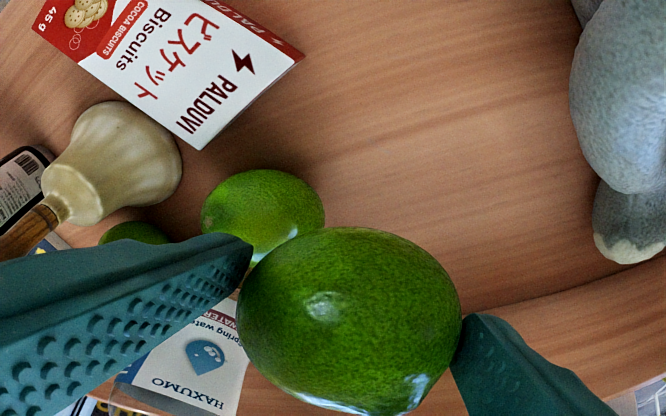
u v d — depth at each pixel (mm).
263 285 75
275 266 77
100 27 117
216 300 78
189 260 59
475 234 196
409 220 195
